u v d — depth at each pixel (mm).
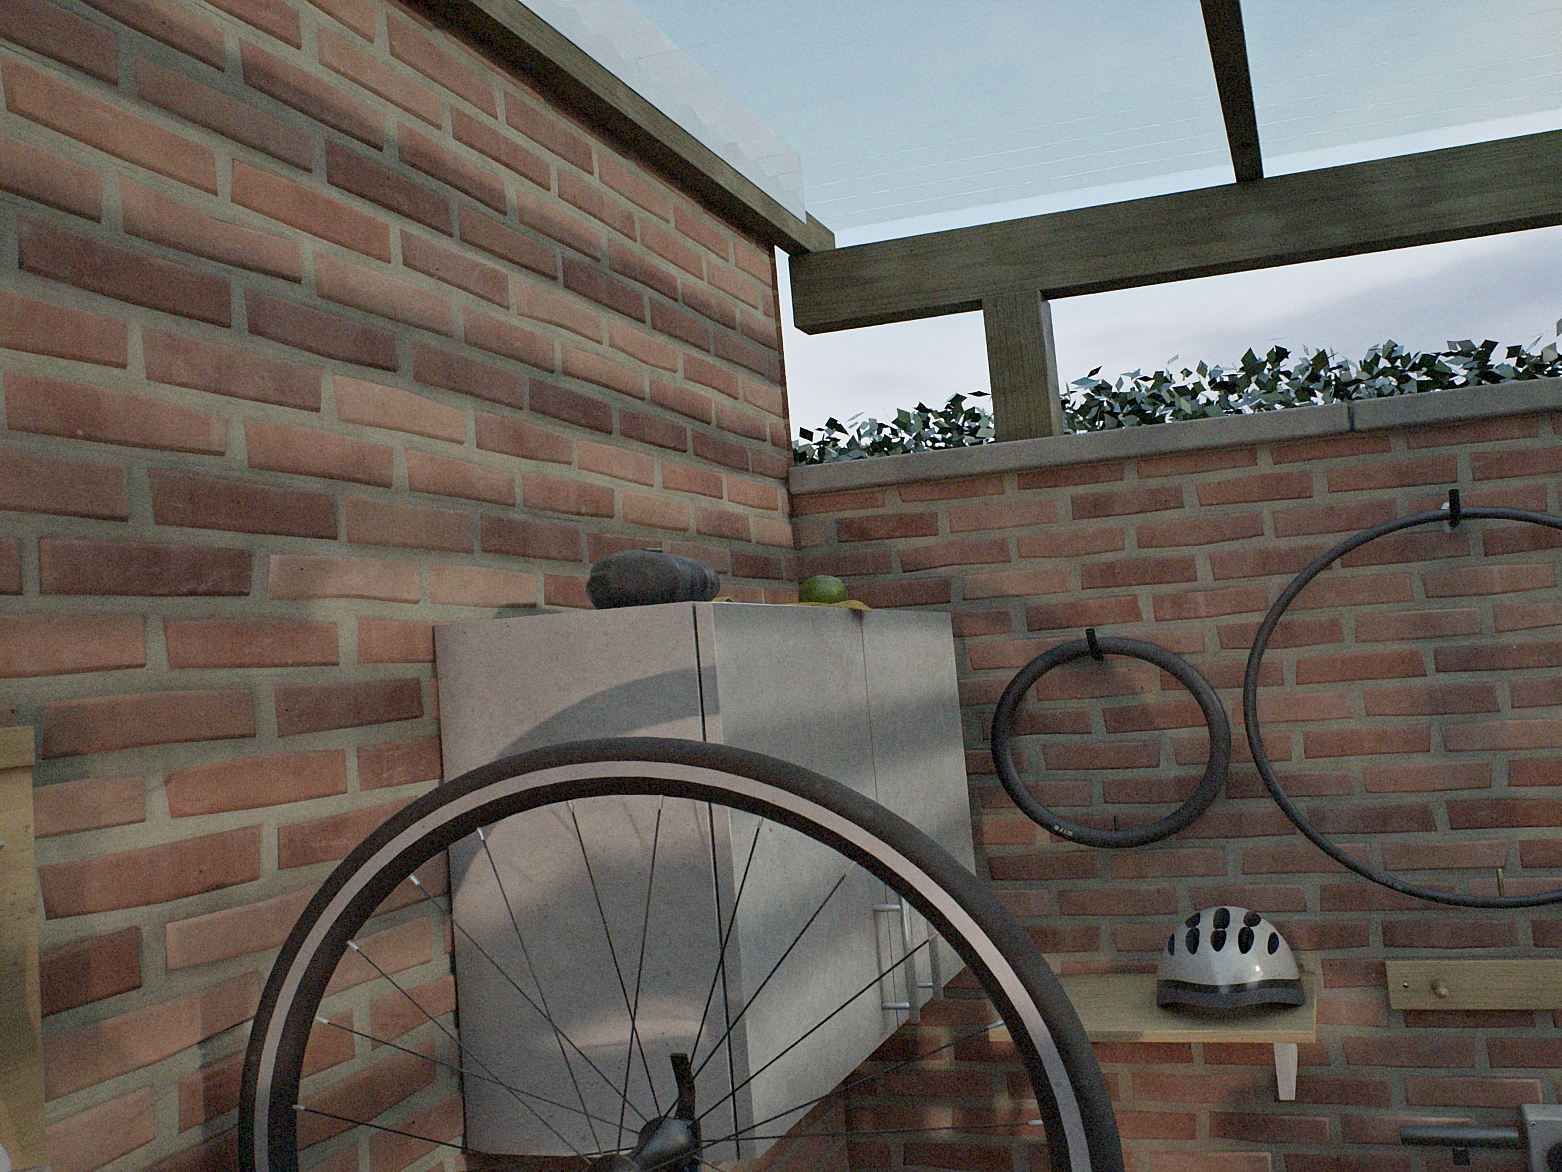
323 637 1145
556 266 1580
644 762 891
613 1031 1206
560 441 1544
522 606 1437
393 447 1266
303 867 1097
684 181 1934
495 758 1255
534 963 1232
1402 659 1938
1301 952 1959
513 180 1519
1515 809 1887
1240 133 1908
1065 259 2176
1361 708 1953
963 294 2221
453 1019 1252
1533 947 1873
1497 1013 1879
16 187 914
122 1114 910
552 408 1535
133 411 985
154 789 969
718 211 2059
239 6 1134
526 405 1490
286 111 1179
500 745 1254
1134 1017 1778
